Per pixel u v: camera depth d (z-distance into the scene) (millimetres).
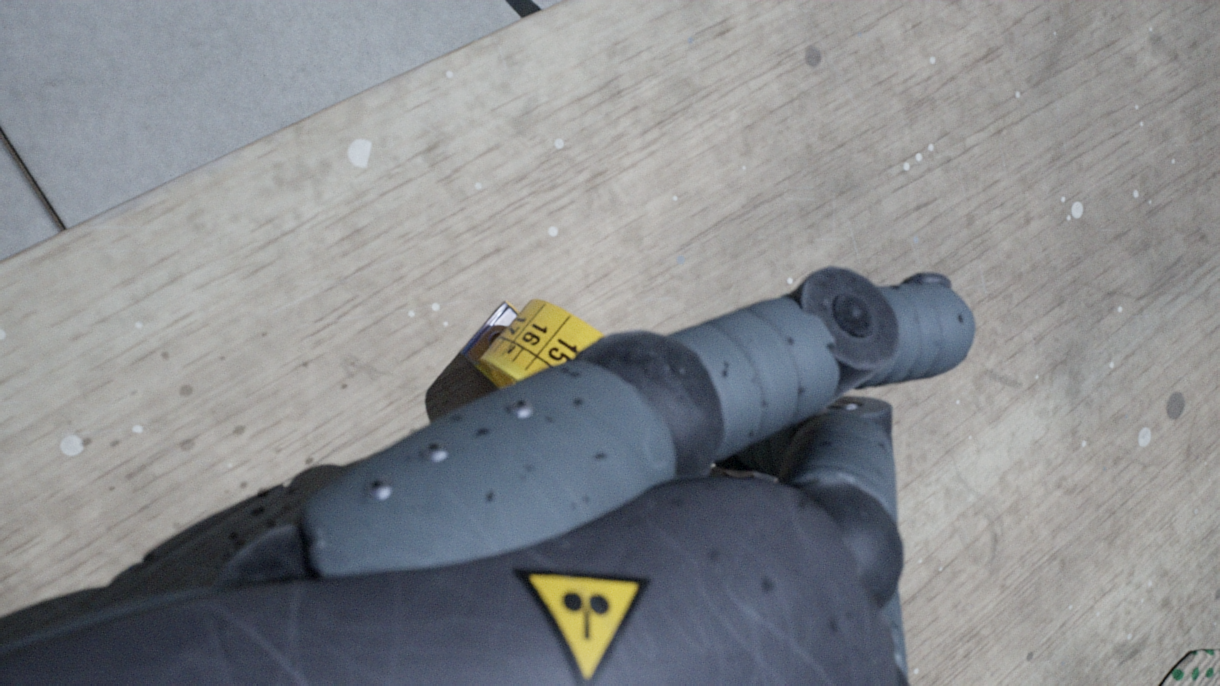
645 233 254
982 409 317
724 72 259
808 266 279
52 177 911
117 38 920
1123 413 350
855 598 87
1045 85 312
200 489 213
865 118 281
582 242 247
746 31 260
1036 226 318
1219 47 350
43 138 904
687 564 78
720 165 262
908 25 284
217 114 968
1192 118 347
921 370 128
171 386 208
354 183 220
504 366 195
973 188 303
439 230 230
